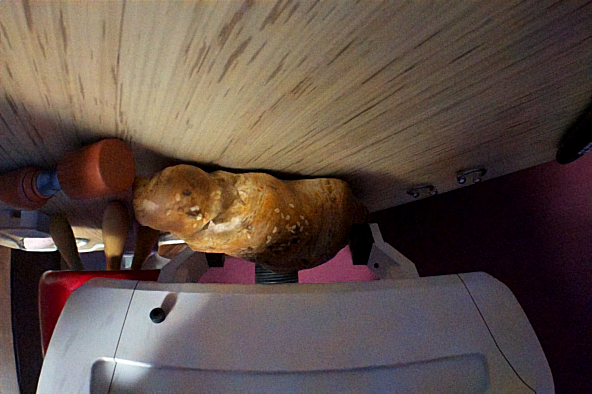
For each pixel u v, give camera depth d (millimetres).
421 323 103
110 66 56
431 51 61
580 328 135
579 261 142
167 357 93
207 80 67
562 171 155
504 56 61
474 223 212
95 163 79
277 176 150
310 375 92
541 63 63
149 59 57
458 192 225
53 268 872
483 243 204
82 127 79
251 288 119
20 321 510
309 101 81
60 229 181
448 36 56
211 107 79
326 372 92
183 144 101
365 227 161
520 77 70
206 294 115
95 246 409
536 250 168
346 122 96
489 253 199
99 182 81
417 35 56
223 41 55
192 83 67
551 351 148
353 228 160
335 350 96
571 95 78
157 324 103
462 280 118
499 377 81
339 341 99
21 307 528
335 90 77
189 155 111
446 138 115
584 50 55
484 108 89
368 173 158
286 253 132
